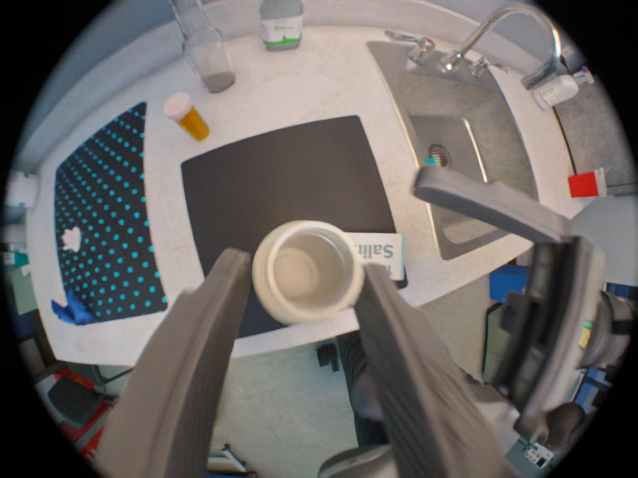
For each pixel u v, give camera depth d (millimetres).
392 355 52
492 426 187
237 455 1170
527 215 70
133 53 171
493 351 1241
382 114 304
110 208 247
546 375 55
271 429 1203
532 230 75
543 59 263
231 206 277
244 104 277
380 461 190
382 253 257
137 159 252
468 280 332
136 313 259
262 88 279
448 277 326
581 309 53
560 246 76
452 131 503
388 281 79
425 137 491
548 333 73
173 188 267
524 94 367
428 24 272
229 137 276
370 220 301
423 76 314
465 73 327
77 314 210
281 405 1208
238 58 270
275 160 282
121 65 177
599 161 266
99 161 237
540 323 76
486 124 443
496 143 437
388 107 305
